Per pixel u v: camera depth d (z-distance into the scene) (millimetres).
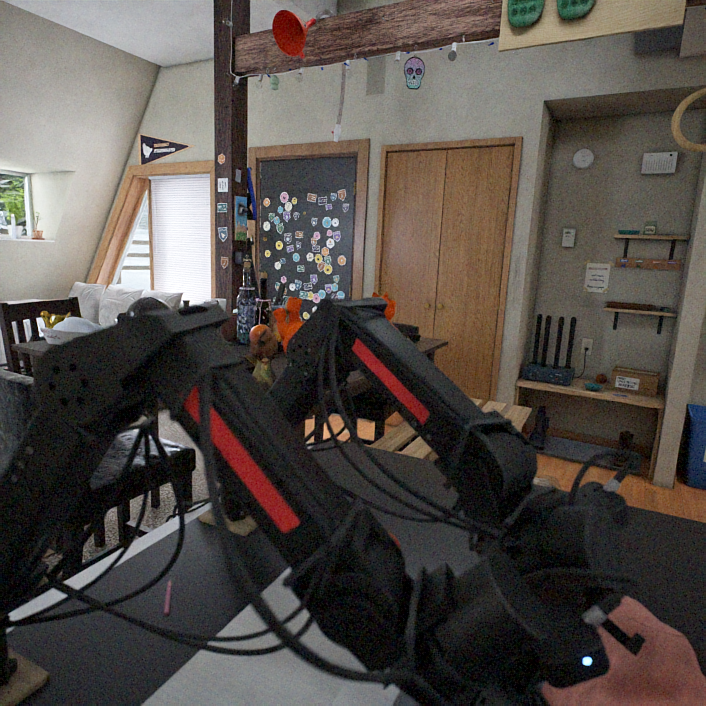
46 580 2030
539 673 369
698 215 2858
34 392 377
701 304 2910
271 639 578
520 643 332
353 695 510
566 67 3069
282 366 1870
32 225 5134
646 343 3510
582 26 2052
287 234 4234
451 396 508
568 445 3771
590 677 360
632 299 3513
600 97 3050
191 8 3444
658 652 503
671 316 3416
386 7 2449
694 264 2899
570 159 3575
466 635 339
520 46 2172
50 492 397
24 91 3961
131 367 342
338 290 4072
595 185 3523
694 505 2918
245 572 245
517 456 464
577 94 3061
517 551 446
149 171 4883
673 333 3371
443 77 3430
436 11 2339
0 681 483
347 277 4015
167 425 3821
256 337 1499
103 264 5449
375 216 3820
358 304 583
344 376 653
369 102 3713
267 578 685
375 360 548
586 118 3491
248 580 244
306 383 629
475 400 2599
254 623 601
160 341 334
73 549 480
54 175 4864
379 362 544
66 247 5164
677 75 2813
